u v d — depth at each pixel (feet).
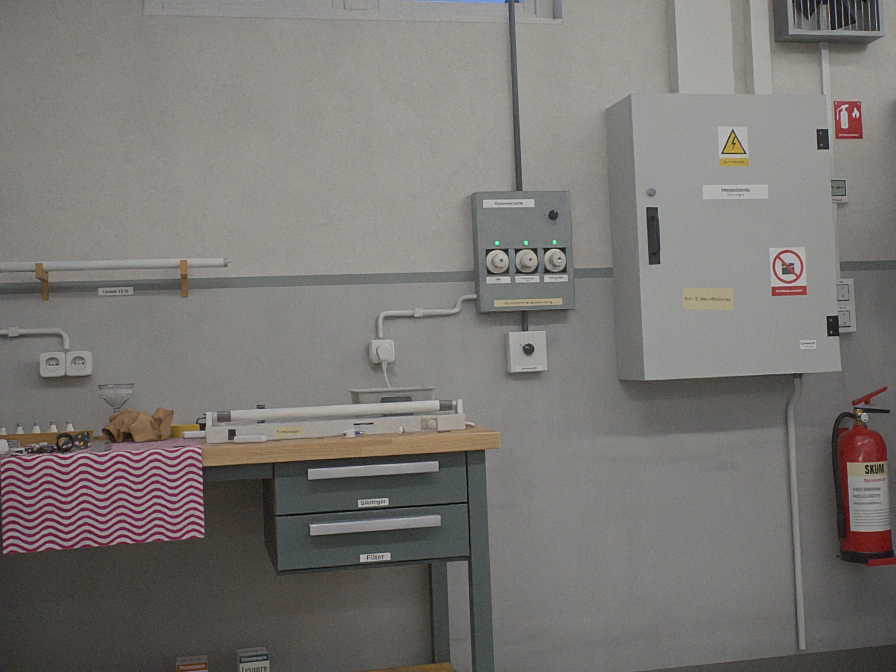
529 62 11.232
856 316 11.865
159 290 10.387
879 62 12.054
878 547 11.187
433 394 10.076
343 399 10.697
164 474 8.385
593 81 11.365
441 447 8.856
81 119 10.308
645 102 10.726
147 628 10.234
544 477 11.077
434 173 10.979
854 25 11.996
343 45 10.846
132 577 10.226
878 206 11.976
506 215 10.901
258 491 10.494
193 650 10.310
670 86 11.538
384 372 10.587
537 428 11.084
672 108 10.782
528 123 11.202
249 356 10.531
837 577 11.688
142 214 10.384
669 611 11.287
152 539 8.343
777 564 11.554
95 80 10.349
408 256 10.889
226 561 10.406
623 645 11.171
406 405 9.337
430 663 10.761
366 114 10.864
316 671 10.533
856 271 11.888
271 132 10.665
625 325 11.029
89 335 10.240
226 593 10.393
